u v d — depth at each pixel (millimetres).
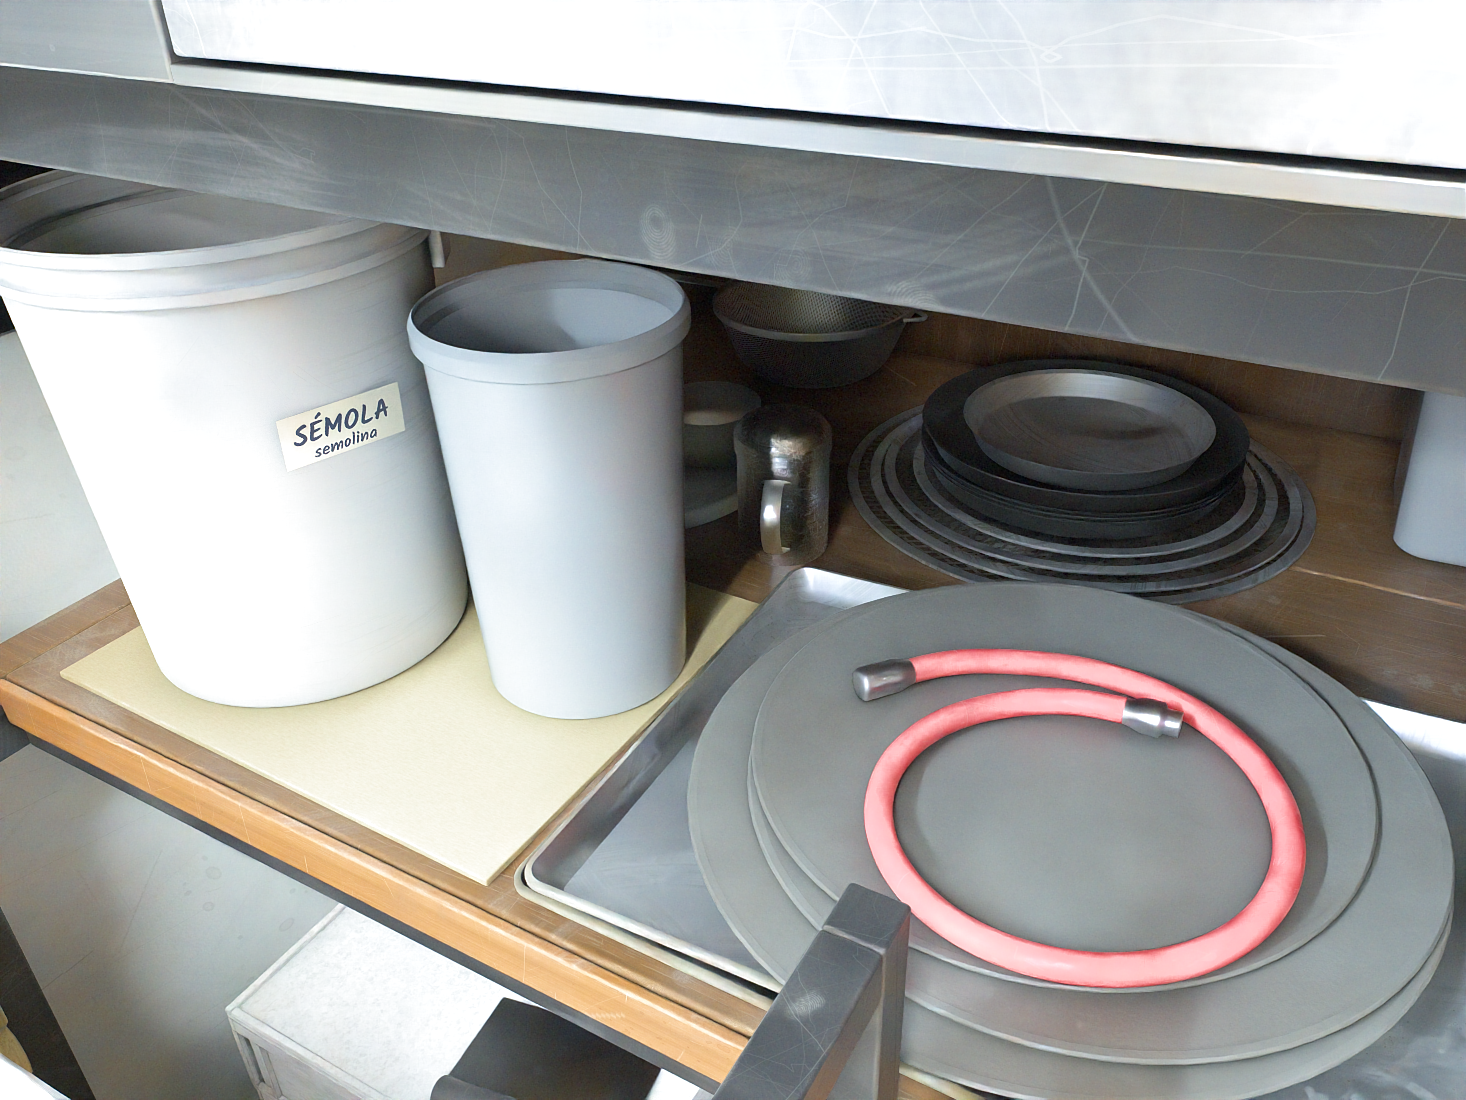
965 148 156
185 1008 1143
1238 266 197
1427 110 129
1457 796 644
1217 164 142
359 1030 956
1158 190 198
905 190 220
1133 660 718
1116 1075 491
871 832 591
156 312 612
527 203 266
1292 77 134
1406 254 184
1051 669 699
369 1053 937
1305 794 614
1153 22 138
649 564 708
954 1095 508
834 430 1107
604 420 640
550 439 638
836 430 1106
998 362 1217
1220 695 685
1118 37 141
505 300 738
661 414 668
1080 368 1087
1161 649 726
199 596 716
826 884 579
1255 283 197
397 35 194
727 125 172
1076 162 150
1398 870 572
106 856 1022
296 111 289
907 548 918
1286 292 195
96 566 947
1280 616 833
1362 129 133
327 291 645
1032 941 544
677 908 607
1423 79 128
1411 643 802
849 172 224
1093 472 894
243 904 1177
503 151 263
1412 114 130
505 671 747
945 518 959
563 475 650
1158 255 203
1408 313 188
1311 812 603
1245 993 518
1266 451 1041
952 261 222
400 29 194
